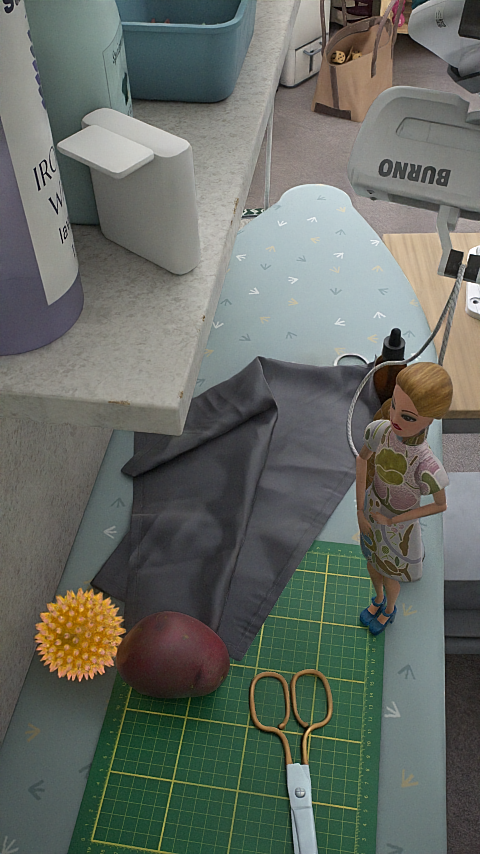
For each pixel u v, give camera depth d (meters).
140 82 0.621
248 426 0.870
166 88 0.622
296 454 0.847
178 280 0.483
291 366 0.926
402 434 0.517
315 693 0.672
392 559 0.607
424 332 0.973
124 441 0.867
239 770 0.632
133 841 0.599
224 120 0.613
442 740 0.648
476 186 0.579
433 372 0.495
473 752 1.487
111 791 0.623
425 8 0.555
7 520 0.695
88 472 0.906
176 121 0.614
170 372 0.431
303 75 3.258
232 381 0.906
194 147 0.587
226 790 0.622
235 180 0.556
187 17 0.717
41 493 0.768
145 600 0.730
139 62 0.608
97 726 0.660
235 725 0.656
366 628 0.711
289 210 1.152
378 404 0.865
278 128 3.048
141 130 0.447
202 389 0.916
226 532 0.776
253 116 0.616
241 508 0.791
